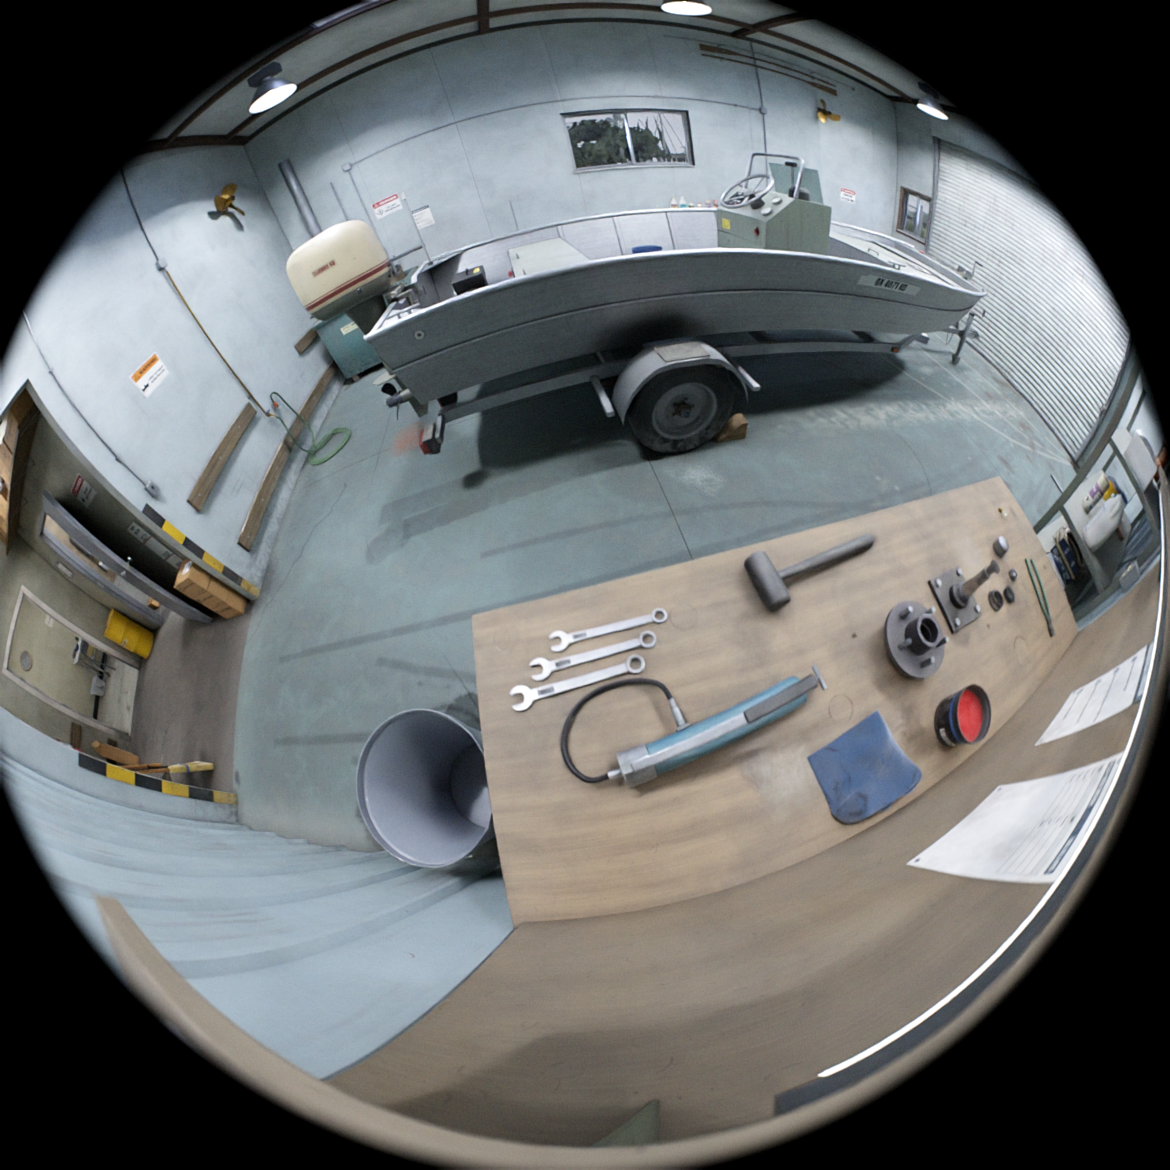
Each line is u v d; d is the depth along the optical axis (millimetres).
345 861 970
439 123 1722
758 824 480
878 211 2446
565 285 1268
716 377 1624
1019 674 413
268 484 2459
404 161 2060
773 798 496
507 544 1974
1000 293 1410
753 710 460
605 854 506
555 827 543
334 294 1443
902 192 1842
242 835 1081
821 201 2641
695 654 652
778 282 1302
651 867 481
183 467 1553
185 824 877
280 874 660
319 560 2242
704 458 2034
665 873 471
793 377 2326
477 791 1365
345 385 3807
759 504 1812
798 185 875
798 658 605
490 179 2560
